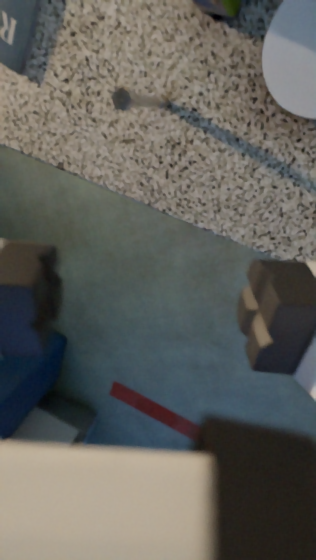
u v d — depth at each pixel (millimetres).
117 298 1325
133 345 1400
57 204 1239
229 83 261
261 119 264
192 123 283
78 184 1174
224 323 1202
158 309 1278
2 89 330
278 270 64
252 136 271
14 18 293
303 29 197
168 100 273
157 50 269
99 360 1509
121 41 275
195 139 287
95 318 1411
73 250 1301
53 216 1267
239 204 297
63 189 1203
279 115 259
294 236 292
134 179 321
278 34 201
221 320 1201
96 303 1374
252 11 238
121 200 1141
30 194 1262
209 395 1367
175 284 1205
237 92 262
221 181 294
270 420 1312
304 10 194
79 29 282
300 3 193
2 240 67
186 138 289
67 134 326
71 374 1615
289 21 197
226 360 1266
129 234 1185
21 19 291
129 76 285
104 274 1298
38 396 1489
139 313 1318
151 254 1188
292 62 204
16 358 1337
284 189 279
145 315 1312
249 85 257
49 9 284
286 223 290
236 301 1149
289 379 1205
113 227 1196
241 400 1320
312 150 261
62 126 324
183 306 1232
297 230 289
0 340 63
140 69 279
